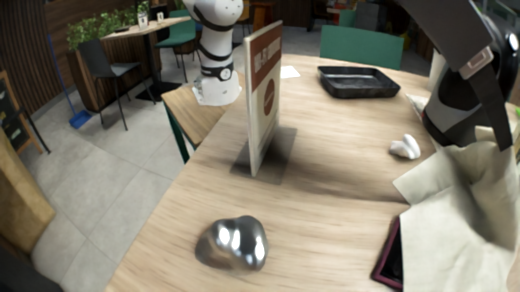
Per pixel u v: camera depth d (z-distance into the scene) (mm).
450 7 63
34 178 816
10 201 340
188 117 638
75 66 1340
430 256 111
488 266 66
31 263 307
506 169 91
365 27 1865
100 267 537
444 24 70
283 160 240
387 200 184
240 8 514
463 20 62
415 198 179
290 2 4452
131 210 855
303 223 170
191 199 189
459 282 76
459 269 86
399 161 230
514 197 79
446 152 226
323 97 371
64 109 1716
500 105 81
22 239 338
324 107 341
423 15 75
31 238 414
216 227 132
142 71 2198
